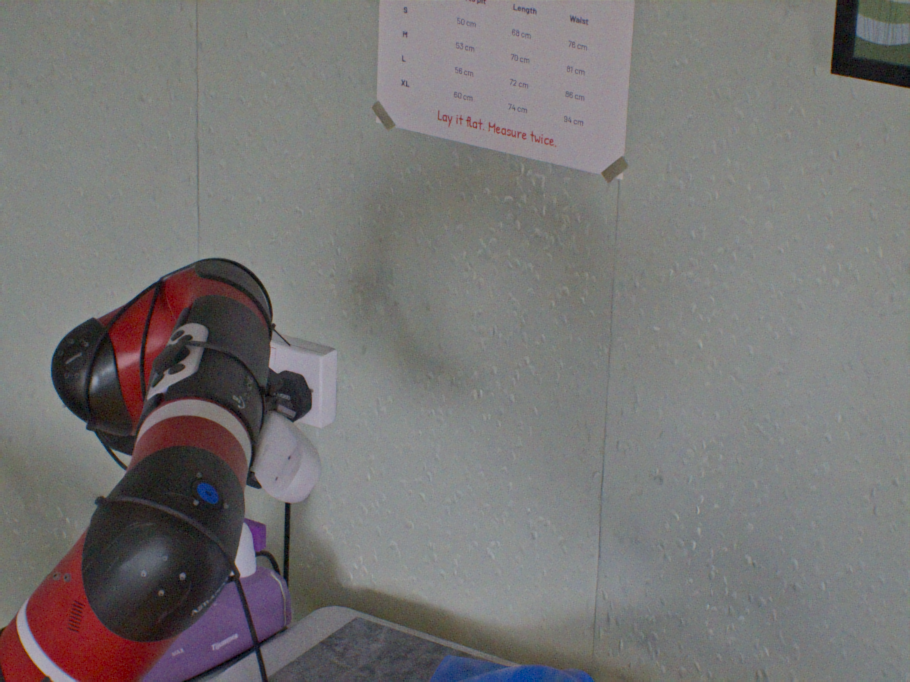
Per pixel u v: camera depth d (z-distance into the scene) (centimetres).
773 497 265.7
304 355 289.3
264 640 284.9
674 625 277.2
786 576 267.7
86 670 190.2
